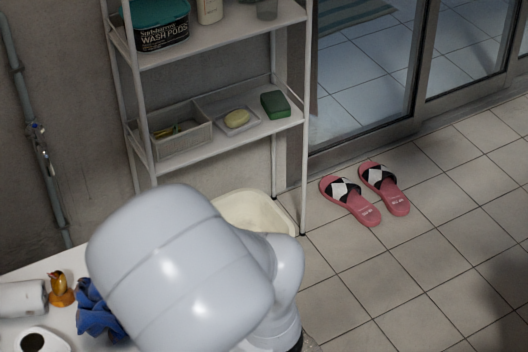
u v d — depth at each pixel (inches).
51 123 74.75
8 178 76.28
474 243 92.71
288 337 33.66
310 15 71.58
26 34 67.01
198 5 69.39
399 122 105.12
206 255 16.45
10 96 70.28
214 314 16.00
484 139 107.62
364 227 95.26
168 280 16.12
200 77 80.90
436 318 84.38
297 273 28.90
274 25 70.45
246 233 23.82
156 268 16.18
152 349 16.43
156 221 16.47
